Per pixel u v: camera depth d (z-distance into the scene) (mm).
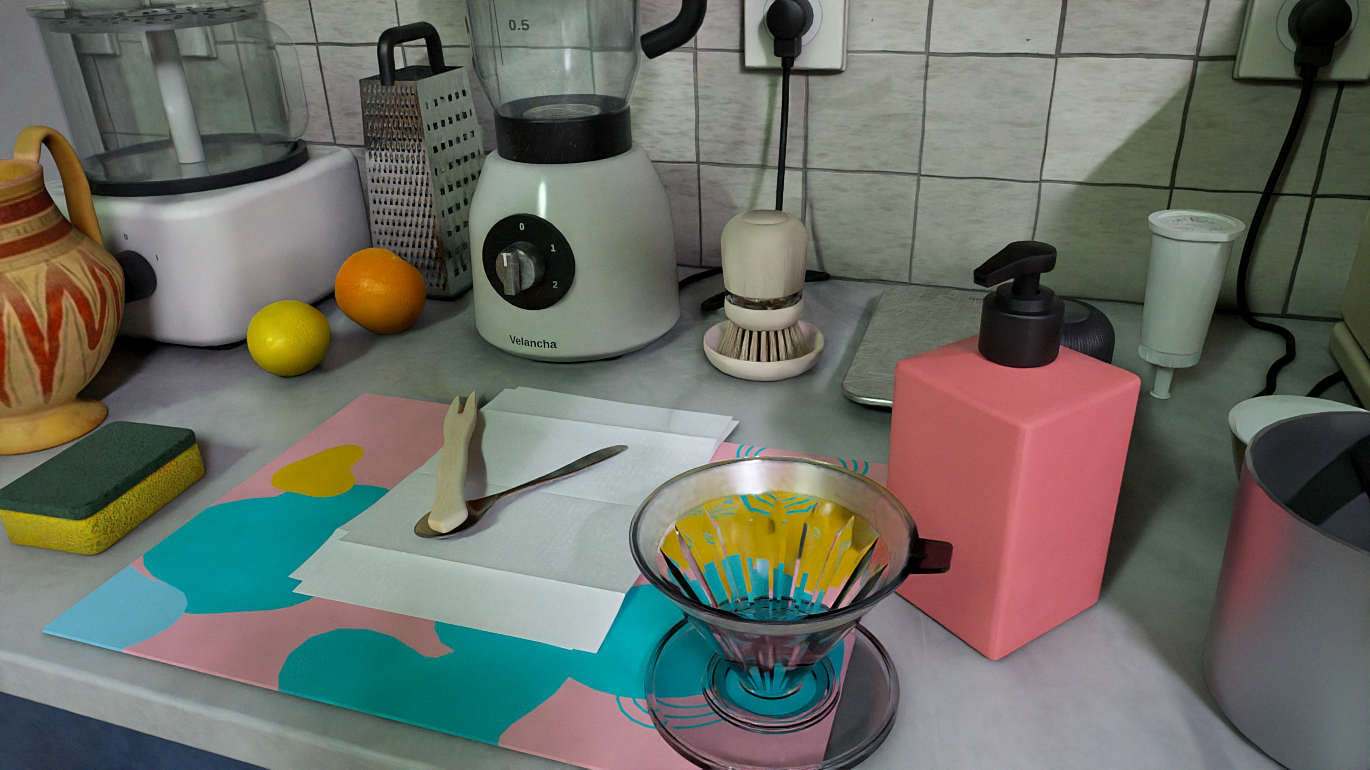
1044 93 789
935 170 843
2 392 623
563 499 576
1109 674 444
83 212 686
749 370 710
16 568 542
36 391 636
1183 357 651
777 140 876
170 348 812
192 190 770
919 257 880
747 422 668
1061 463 418
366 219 923
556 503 572
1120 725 417
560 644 466
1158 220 642
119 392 740
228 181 781
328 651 469
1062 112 791
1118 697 431
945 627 473
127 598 510
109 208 755
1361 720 361
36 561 547
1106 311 824
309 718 435
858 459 620
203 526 568
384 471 617
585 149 712
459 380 741
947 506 447
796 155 877
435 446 644
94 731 547
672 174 923
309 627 485
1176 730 414
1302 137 744
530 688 442
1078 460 425
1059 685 439
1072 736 412
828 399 695
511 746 413
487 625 479
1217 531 540
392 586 508
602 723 422
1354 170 743
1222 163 769
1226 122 756
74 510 536
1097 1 749
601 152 720
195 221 745
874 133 846
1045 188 820
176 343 795
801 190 889
